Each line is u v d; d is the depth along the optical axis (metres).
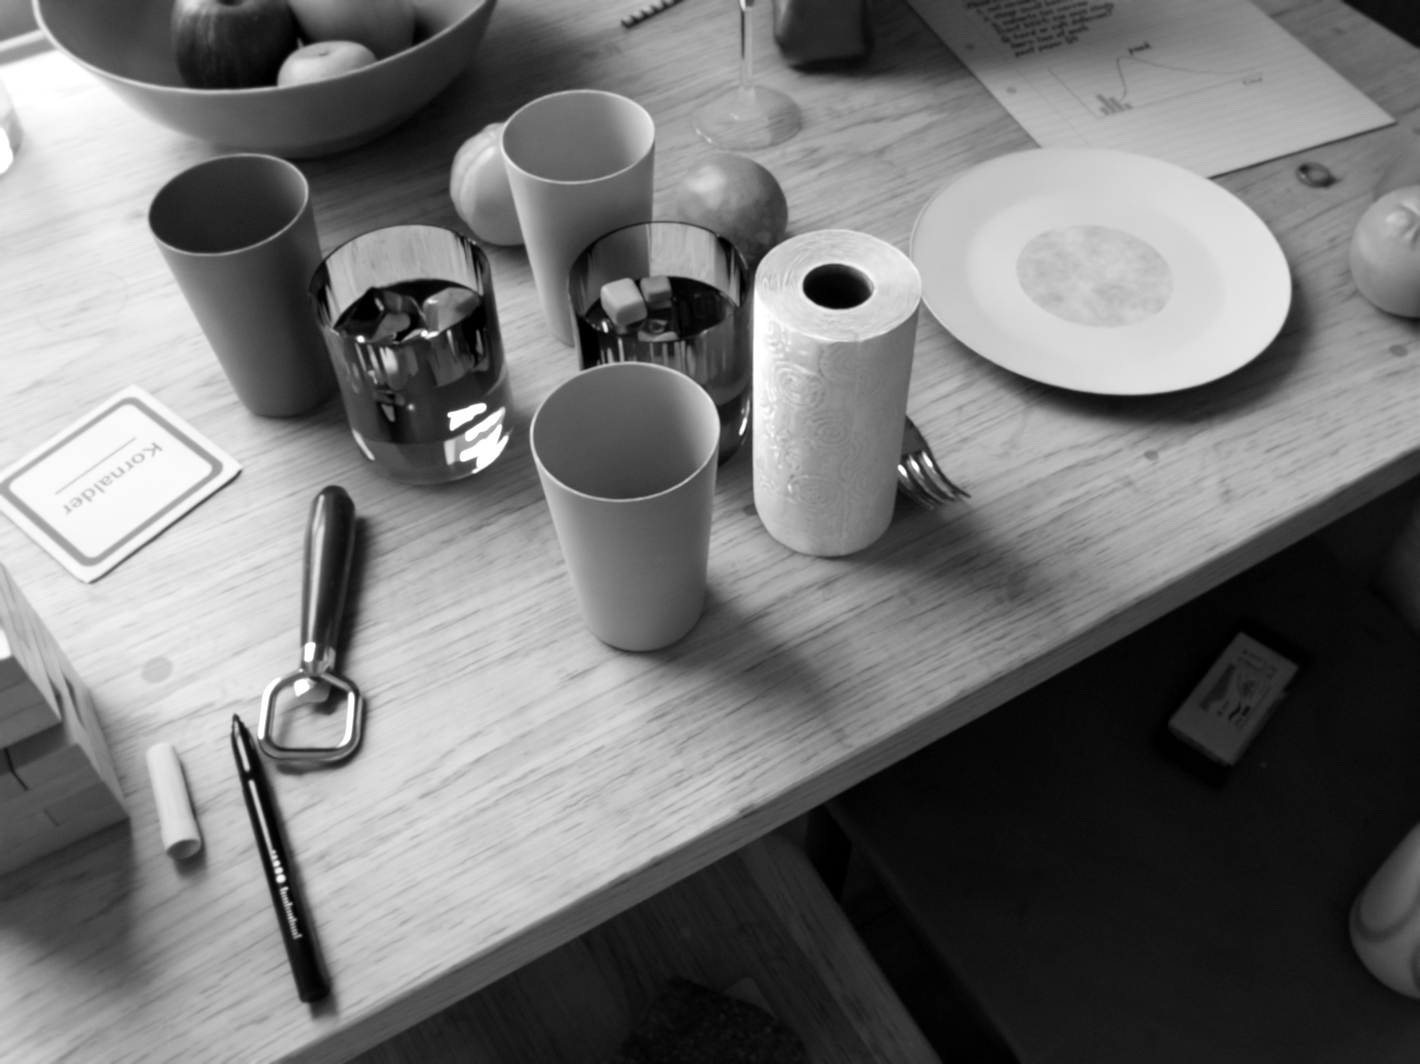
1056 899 0.850
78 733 0.536
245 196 0.678
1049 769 0.906
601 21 0.934
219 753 0.590
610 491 0.617
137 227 0.811
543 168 0.709
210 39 0.810
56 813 0.548
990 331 0.722
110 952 0.536
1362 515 1.610
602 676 0.610
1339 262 0.766
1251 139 0.835
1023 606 0.627
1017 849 0.872
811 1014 0.810
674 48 0.912
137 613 0.637
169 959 0.534
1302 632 0.967
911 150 0.837
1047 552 0.646
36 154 0.859
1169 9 0.926
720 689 0.604
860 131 0.851
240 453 0.698
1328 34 0.905
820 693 0.602
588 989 0.823
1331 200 0.799
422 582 0.644
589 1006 0.817
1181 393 0.707
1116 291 0.744
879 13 0.932
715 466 0.549
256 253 0.622
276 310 0.652
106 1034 0.516
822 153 0.838
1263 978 0.816
